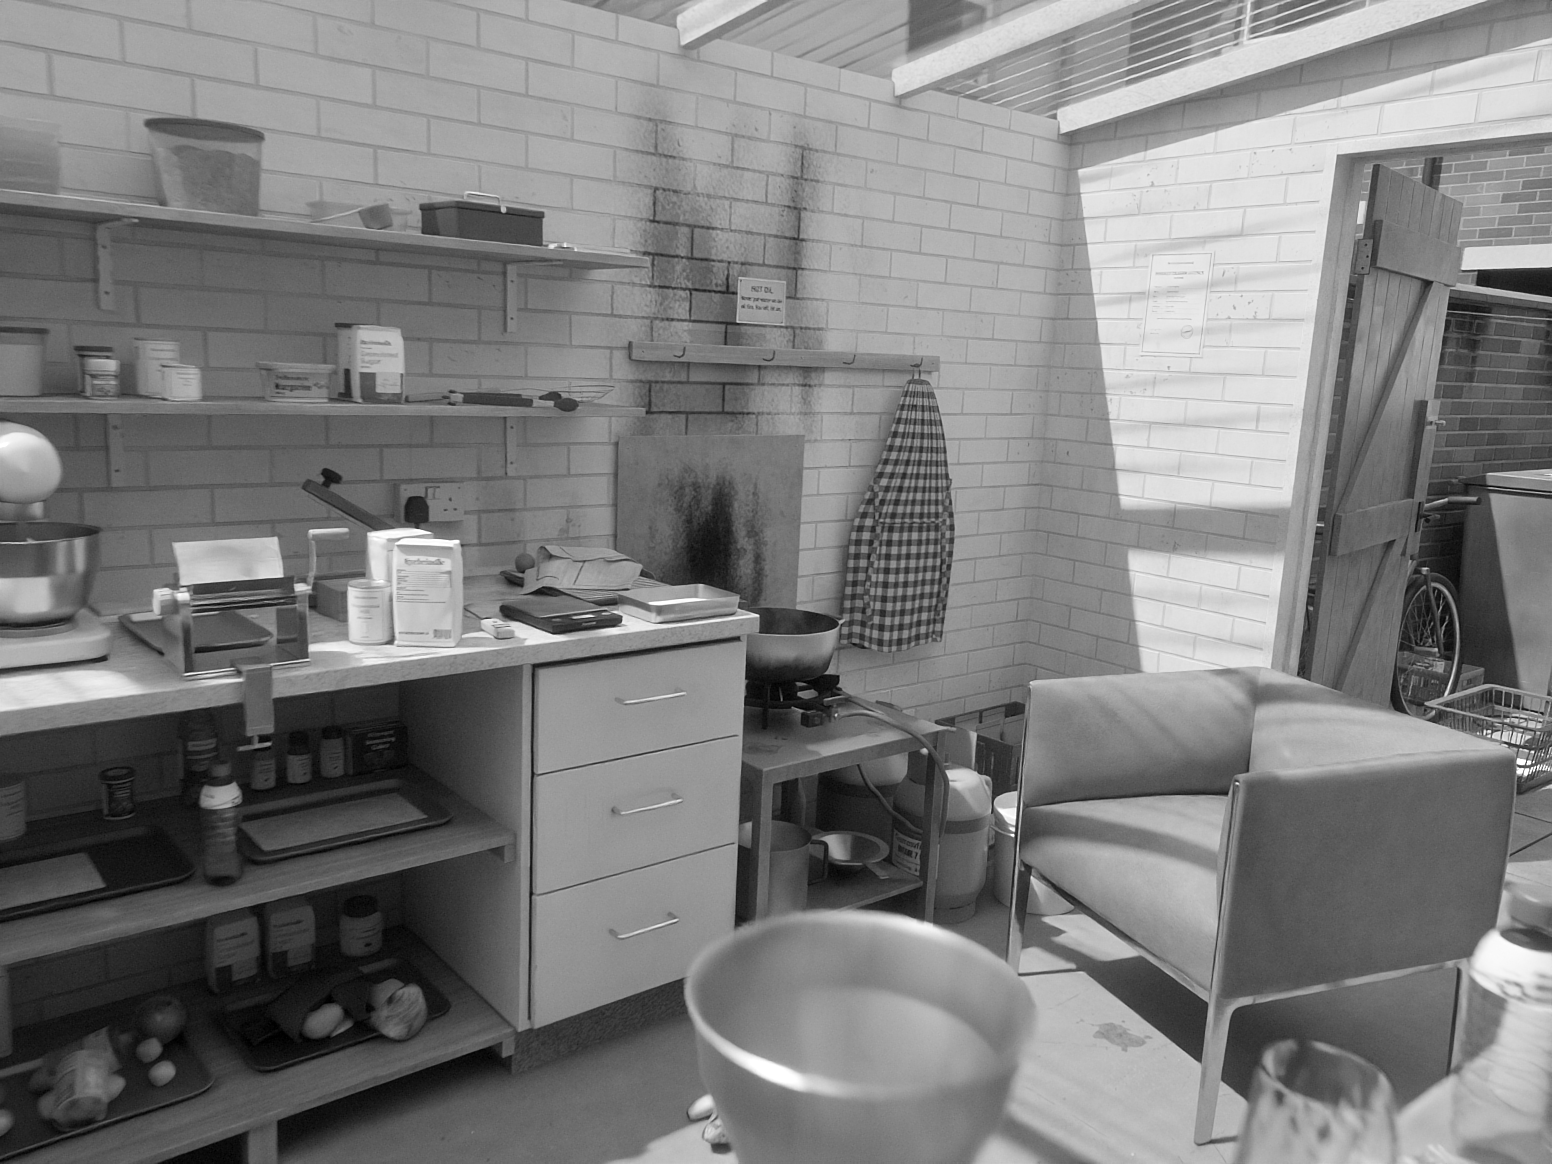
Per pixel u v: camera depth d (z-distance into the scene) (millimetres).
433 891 2670
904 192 3428
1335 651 3688
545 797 2319
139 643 2100
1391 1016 2856
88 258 2227
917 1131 434
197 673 1896
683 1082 2464
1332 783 2276
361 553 2632
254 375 2436
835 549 3497
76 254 2215
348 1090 2211
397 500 2644
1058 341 3918
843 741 2847
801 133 3171
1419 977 3049
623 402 2974
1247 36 9883
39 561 1886
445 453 2711
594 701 2351
